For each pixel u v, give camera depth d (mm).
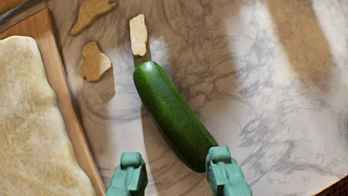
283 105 322
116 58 325
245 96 322
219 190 157
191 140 269
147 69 286
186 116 274
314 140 318
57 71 307
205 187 313
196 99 322
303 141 318
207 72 324
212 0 332
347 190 1178
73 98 321
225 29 329
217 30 328
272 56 327
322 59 327
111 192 155
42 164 276
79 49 326
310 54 327
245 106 321
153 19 329
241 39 328
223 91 322
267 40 328
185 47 326
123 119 319
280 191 313
